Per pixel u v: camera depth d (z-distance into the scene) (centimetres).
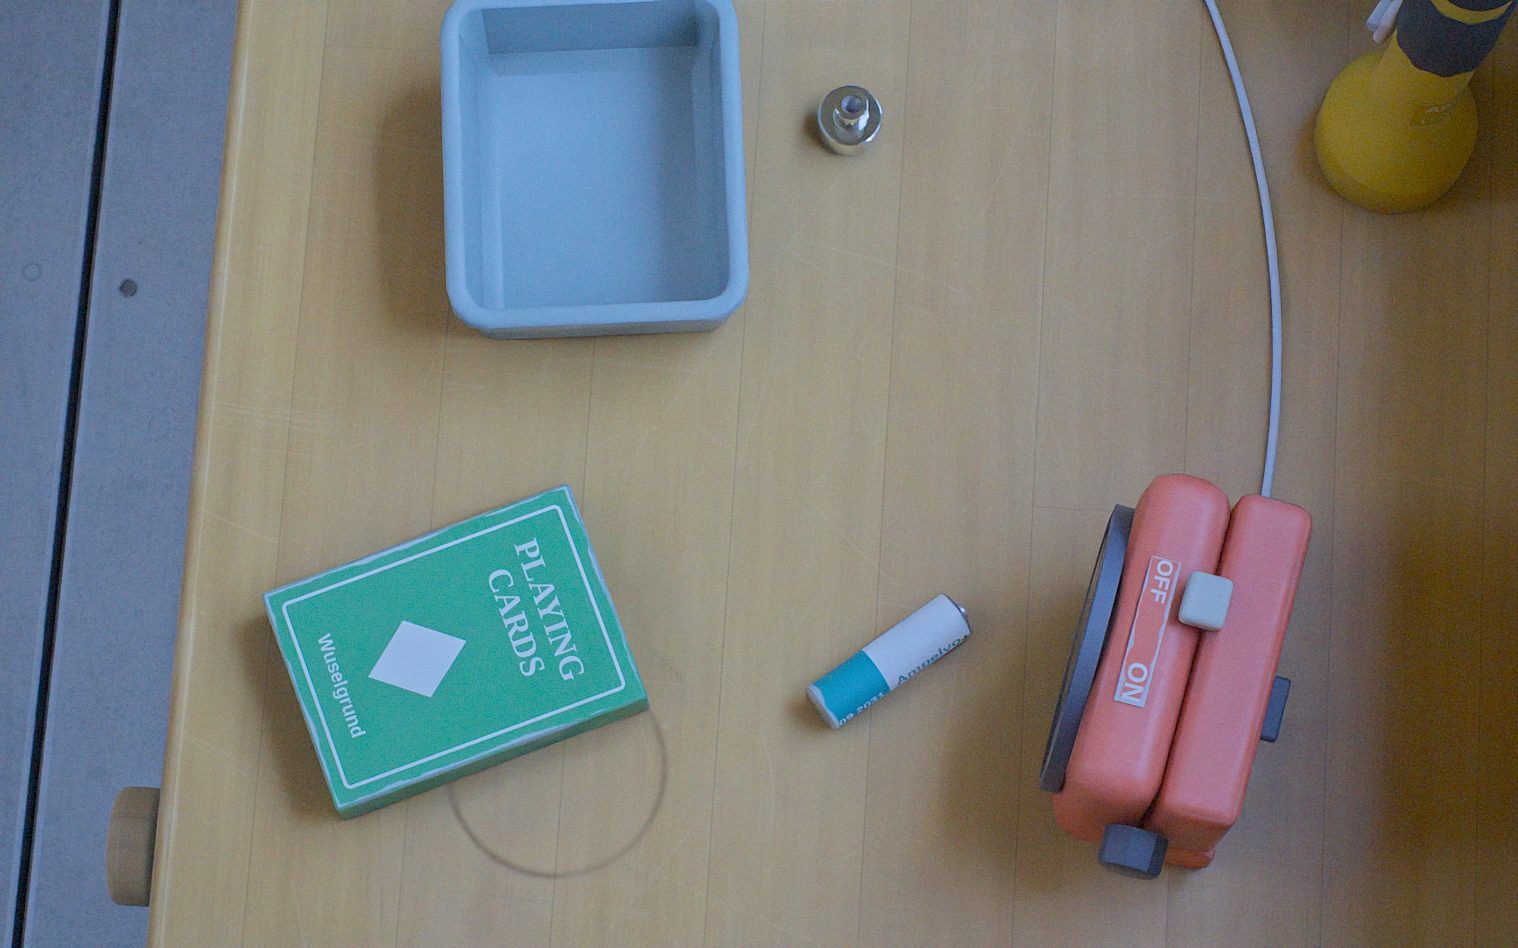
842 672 111.5
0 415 193.0
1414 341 114.9
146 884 124.9
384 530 113.8
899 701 112.6
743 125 116.5
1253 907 111.3
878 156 116.3
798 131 116.4
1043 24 117.2
